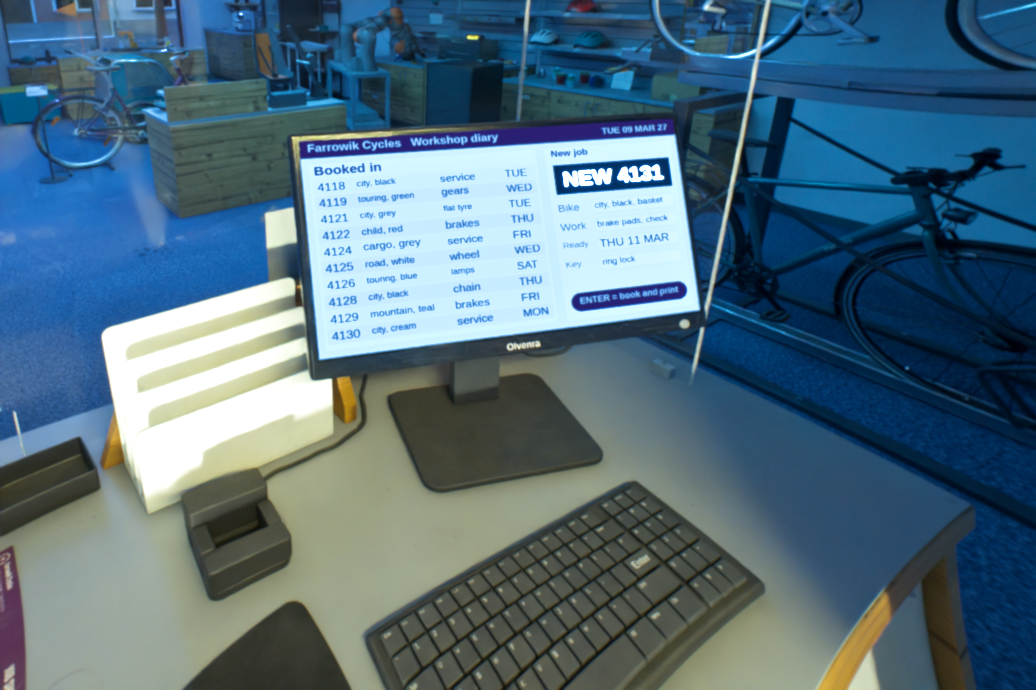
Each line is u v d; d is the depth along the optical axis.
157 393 0.709
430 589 0.624
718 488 0.746
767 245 3.721
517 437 0.814
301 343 0.804
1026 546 1.948
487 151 0.734
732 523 0.704
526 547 0.649
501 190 0.733
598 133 0.764
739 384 2.440
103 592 0.631
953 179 2.125
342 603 0.611
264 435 0.774
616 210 0.759
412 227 0.707
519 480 0.758
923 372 2.565
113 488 0.751
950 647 0.816
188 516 0.647
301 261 0.682
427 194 0.715
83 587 0.637
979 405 2.326
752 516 0.714
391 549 0.667
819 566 0.675
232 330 0.777
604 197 0.758
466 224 0.720
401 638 0.566
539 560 0.638
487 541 0.675
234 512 0.671
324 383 0.804
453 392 0.876
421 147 0.719
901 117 3.633
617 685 0.549
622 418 0.865
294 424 0.796
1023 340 1.866
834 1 2.289
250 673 0.560
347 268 0.688
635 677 0.559
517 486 0.749
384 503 0.727
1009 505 2.016
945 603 0.799
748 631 0.613
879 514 0.740
